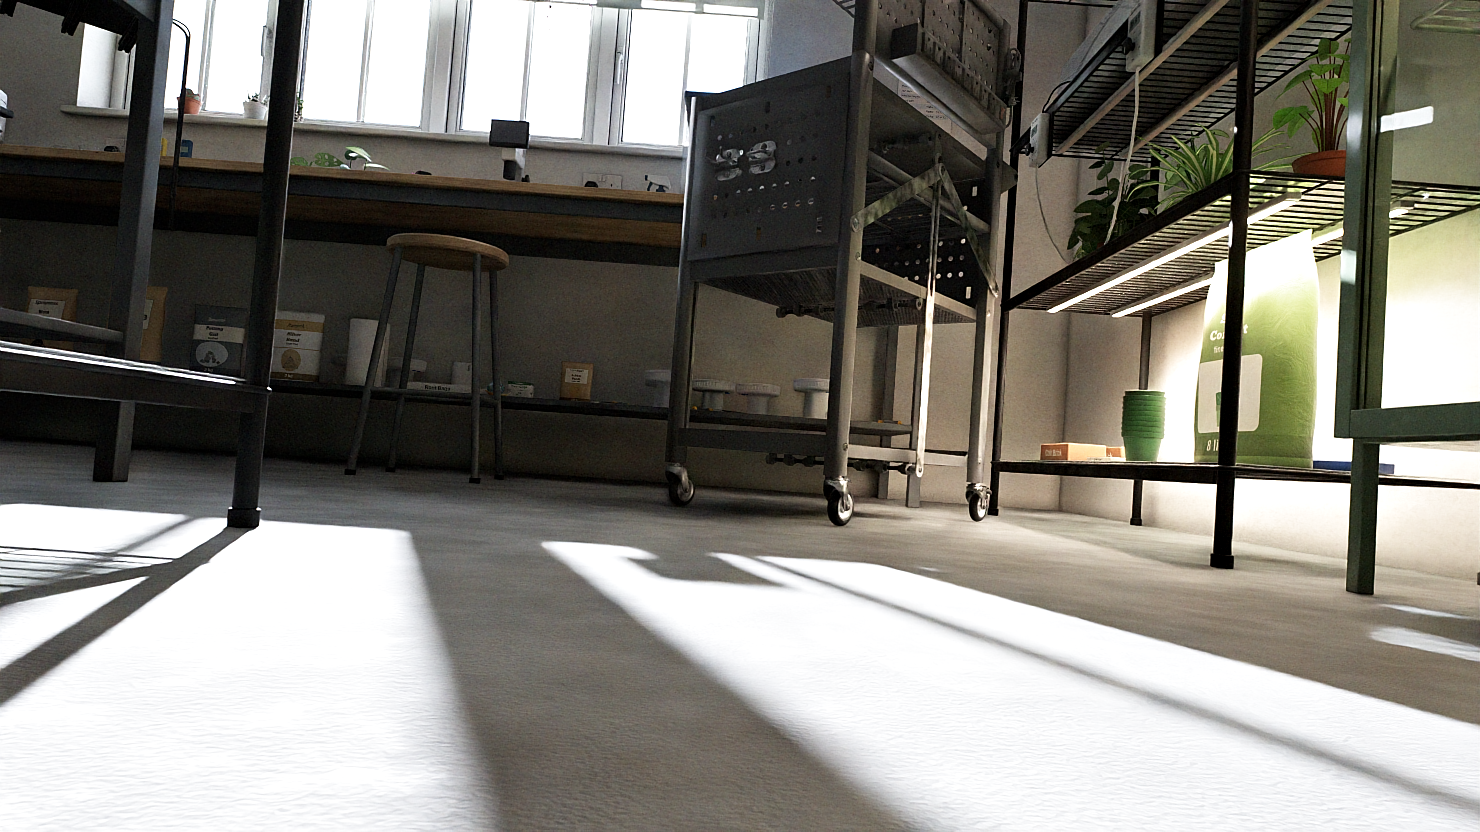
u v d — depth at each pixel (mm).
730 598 706
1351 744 413
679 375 1825
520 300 3241
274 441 3213
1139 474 1589
